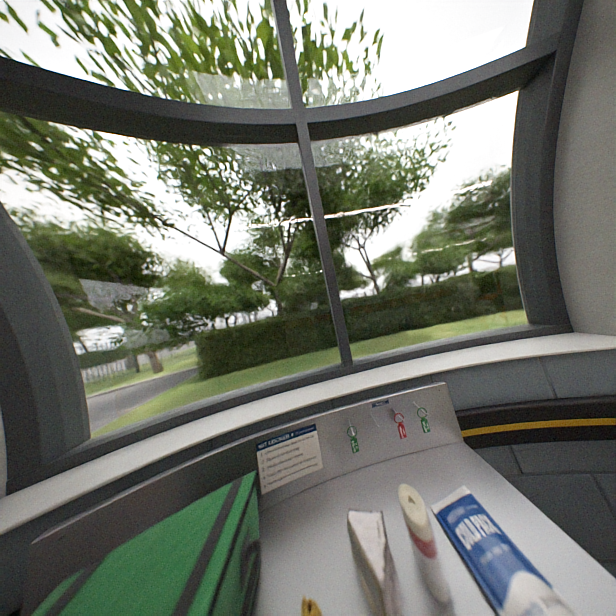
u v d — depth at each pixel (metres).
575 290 0.728
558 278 0.747
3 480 0.552
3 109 0.600
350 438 0.508
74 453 0.569
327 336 4.717
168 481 0.455
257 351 4.622
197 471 0.462
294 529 0.435
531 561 0.373
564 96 0.728
